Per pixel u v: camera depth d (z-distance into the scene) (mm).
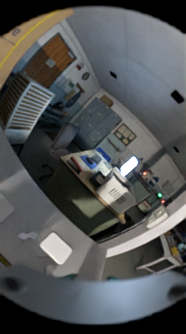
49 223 328
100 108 3071
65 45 1031
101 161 1521
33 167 1420
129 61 1029
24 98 704
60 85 2009
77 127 1425
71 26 625
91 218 824
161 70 763
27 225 257
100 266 304
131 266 1177
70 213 871
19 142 1114
